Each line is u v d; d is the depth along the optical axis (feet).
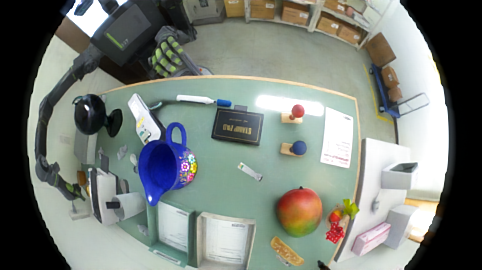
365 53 3.717
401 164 0.622
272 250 0.845
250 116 0.977
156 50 0.752
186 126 1.079
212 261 0.857
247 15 3.969
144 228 0.911
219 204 0.957
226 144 1.023
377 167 0.830
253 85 1.077
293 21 3.835
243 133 0.963
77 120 0.575
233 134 0.969
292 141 0.977
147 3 0.704
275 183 0.943
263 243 0.867
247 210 0.930
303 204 0.662
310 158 0.942
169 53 0.730
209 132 1.050
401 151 0.773
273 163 0.967
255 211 0.923
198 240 0.809
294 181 0.929
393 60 2.167
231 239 0.885
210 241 0.894
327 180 0.897
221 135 0.976
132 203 0.835
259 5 3.385
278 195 0.926
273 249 0.846
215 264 0.825
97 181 0.768
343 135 0.932
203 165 1.015
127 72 2.490
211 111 1.076
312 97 1.013
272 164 0.967
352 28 2.909
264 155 0.983
